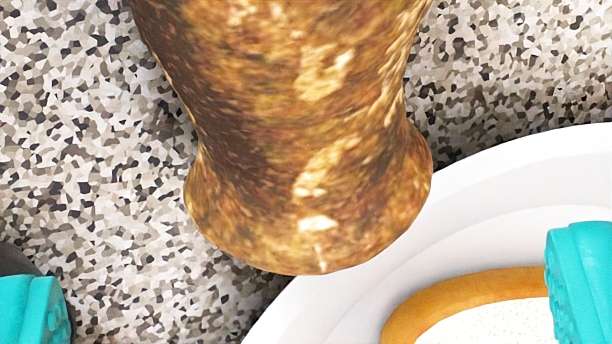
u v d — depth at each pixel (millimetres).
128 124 406
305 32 319
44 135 398
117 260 426
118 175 412
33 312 238
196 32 324
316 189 366
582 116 462
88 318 432
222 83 335
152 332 443
